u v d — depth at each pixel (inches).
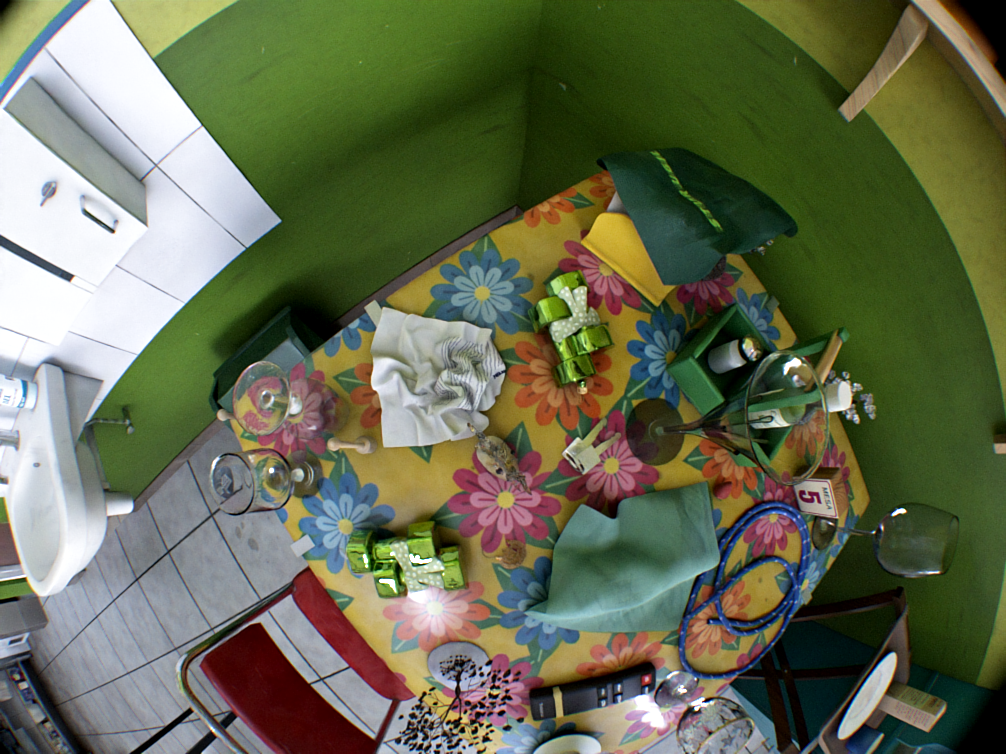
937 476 10.17
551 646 13.94
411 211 35.79
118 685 31.43
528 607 14.38
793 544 14.53
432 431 15.84
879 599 13.49
